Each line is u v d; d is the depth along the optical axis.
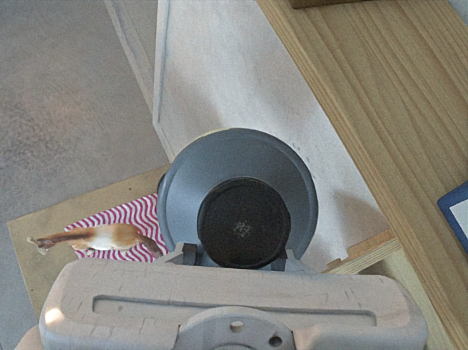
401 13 0.323
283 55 0.656
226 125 1.005
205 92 1.064
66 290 0.193
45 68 1.804
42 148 1.650
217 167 0.317
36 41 1.852
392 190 0.248
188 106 1.250
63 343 0.161
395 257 0.530
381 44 0.300
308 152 0.690
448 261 0.237
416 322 0.177
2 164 1.583
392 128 0.269
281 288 0.212
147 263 0.228
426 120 0.279
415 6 0.332
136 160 1.721
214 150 0.322
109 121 1.767
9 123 1.660
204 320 0.167
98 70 1.859
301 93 0.647
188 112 1.272
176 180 0.323
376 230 0.584
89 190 1.624
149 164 1.727
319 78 0.274
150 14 2.061
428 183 0.257
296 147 0.722
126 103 1.821
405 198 0.248
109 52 1.912
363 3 0.316
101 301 0.192
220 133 0.325
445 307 0.230
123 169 1.692
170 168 0.324
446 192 0.257
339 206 0.656
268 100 0.758
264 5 0.305
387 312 0.194
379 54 0.295
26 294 1.411
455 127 0.283
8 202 1.529
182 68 1.176
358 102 0.271
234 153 0.321
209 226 0.249
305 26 0.290
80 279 0.204
